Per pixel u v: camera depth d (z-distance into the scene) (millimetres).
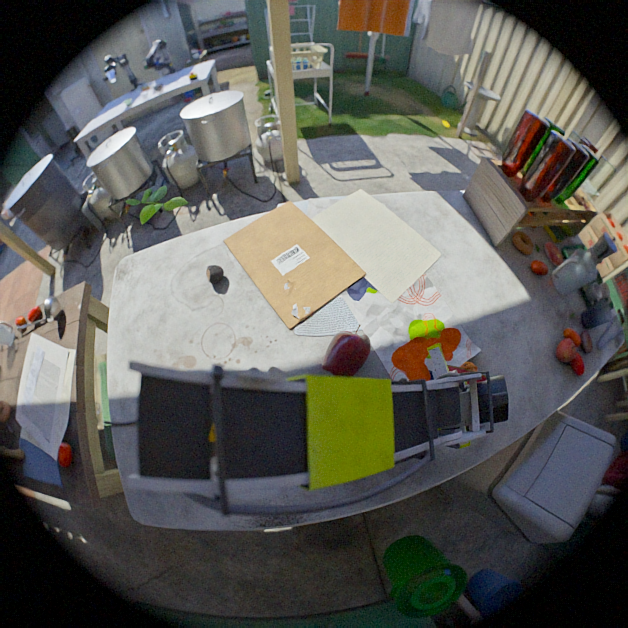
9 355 473
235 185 1757
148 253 616
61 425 409
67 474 358
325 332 530
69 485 345
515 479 453
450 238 628
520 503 386
